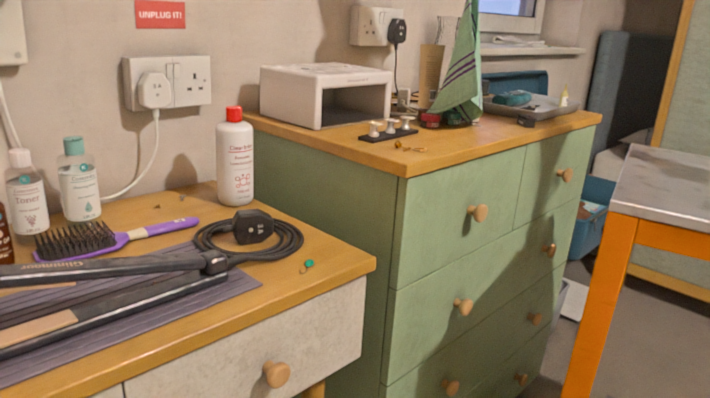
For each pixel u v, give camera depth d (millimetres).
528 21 2048
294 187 951
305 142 883
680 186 757
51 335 501
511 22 1956
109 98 839
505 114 1138
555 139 1112
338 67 1005
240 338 606
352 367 946
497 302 1136
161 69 855
